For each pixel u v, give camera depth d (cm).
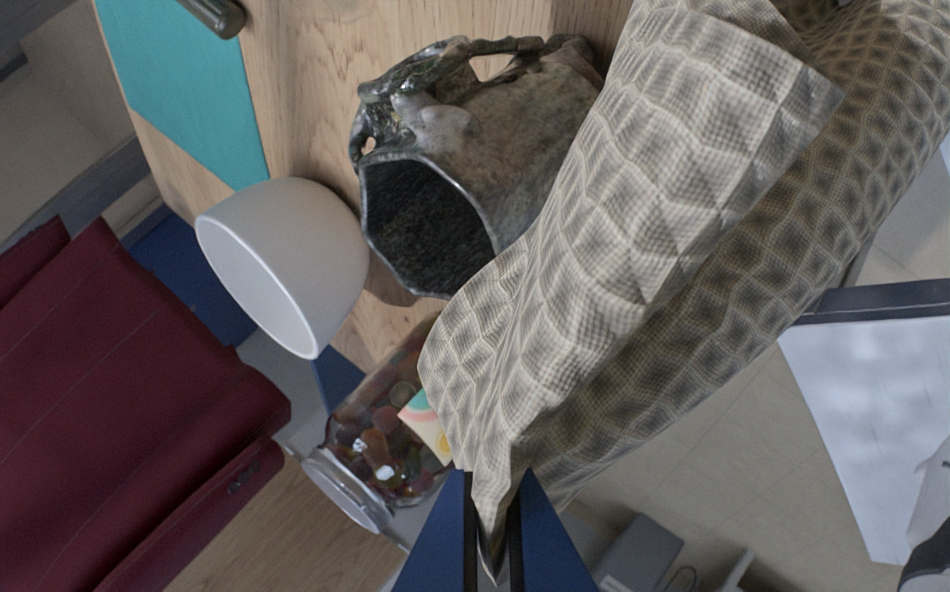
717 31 9.0
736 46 8.7
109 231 79.8
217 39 51.6
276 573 157.5
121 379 69.5
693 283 15.2
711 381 15.2
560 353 10.5
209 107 61.6
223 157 67.5
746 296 15.1
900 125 16.1
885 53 16.8
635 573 275.3
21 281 75.4
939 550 42.2
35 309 73.5
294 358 365.3
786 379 175.6
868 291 53.4
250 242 48.4
